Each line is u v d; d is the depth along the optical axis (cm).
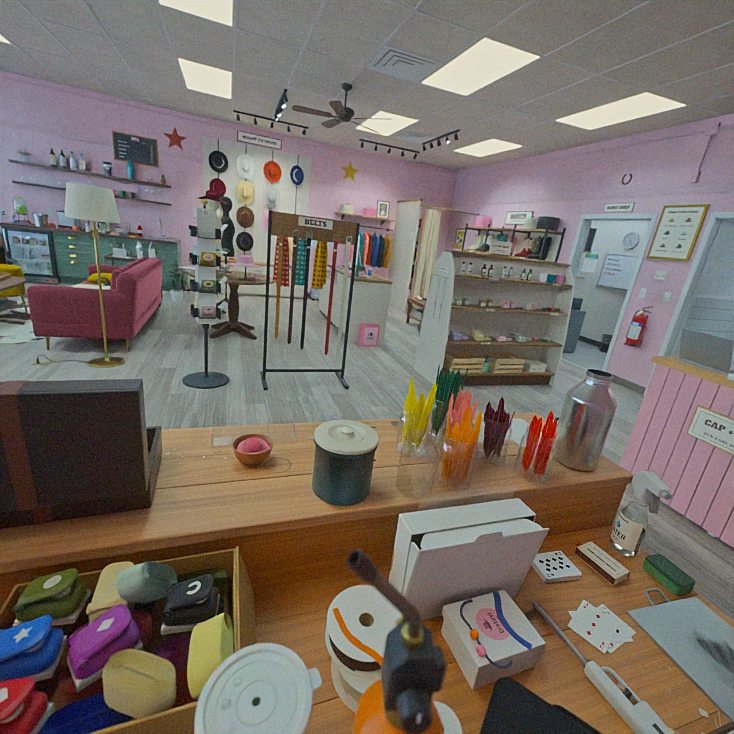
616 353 522.0
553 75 369.5
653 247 477.9
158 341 455.0
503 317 457.1
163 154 701.7
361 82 443.7
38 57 522.5
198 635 50.4
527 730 53.3
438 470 90.3
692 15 265.0
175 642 53.7
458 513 71.4
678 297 453.0
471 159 753.5
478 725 57.9
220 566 66.8
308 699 40.5
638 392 493.8
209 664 47.4
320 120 619.6
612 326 710.1
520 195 695.3
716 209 420.8
